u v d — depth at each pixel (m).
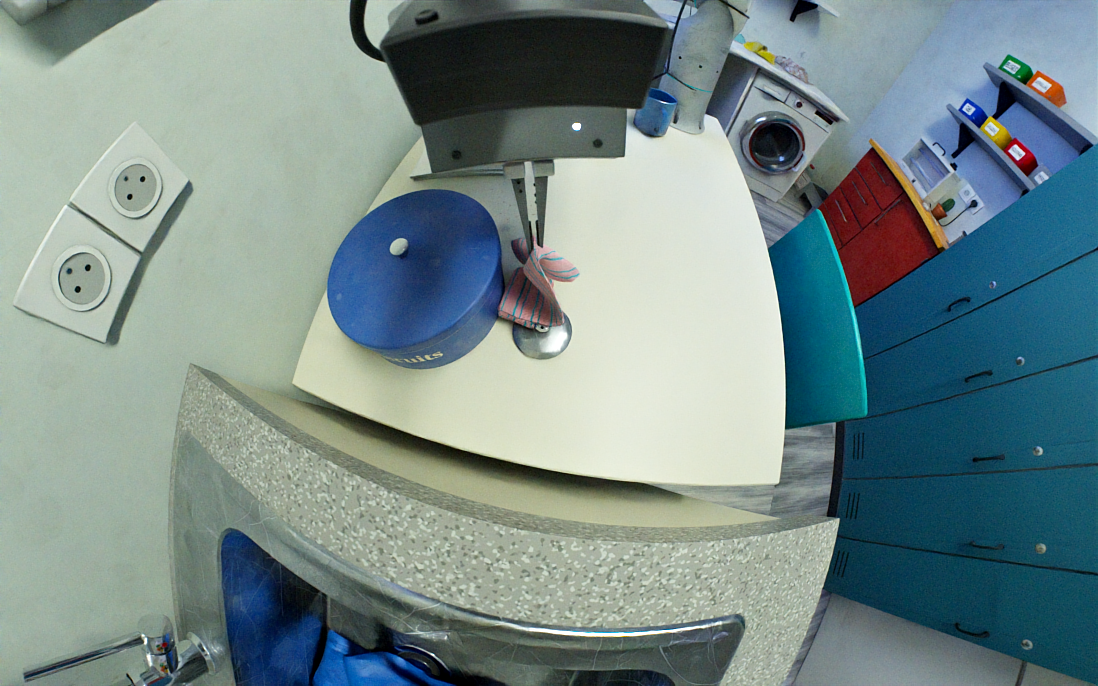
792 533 0.116
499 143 0.167
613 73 0.051
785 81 0.703
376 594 0.106
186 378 0.147
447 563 0.121
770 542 0.116
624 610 0.110
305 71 0.183
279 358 0.310
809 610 0.086
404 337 0.250
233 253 0.200
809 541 0.111
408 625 0.101
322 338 0.342
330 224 0.363
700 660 0.086
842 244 1.041
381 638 0.202
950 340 0.314
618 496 0.296
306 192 0.290
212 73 0.077
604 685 0.141
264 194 0.220
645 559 0.122
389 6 0.226
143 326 0.097
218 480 0.117
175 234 0.117
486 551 0.125
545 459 0.299
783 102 0.839
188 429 0.130
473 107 0.062
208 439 0.131
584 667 0.092
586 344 0.342
